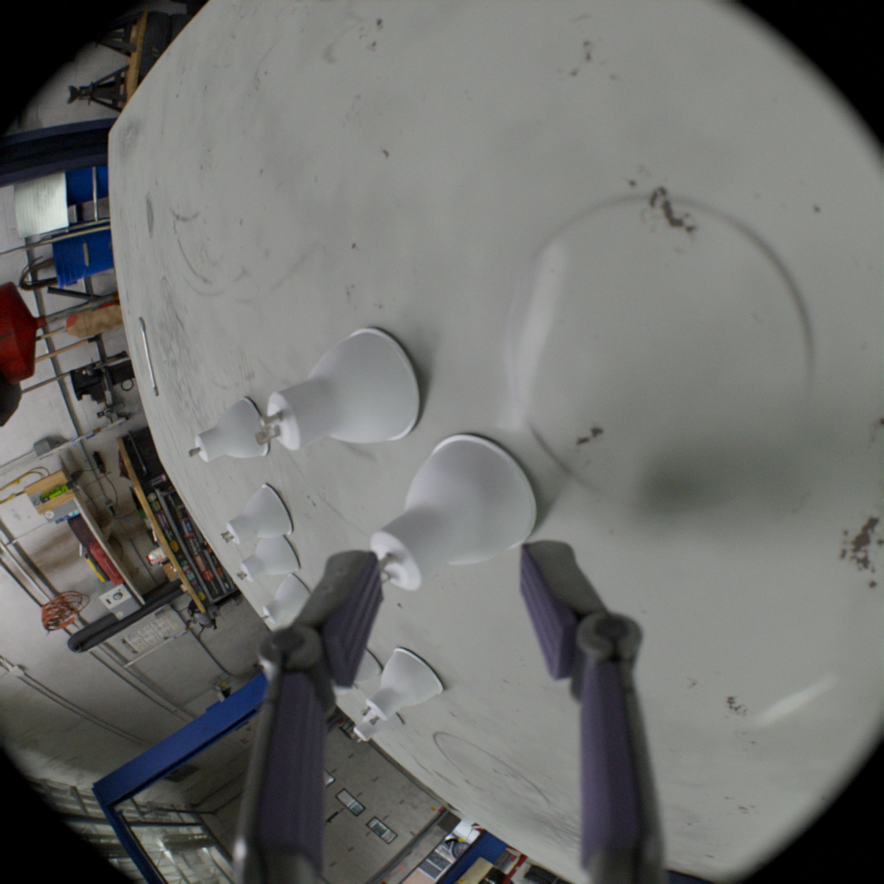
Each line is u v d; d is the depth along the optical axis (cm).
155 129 25.9
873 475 5.4
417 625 23.2
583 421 10.8
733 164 5.5
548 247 9.4
